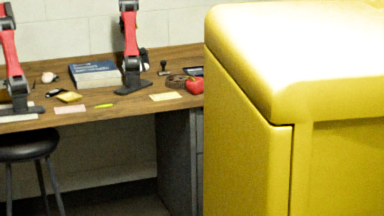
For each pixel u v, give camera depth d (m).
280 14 2.417
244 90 2.110
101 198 4.006
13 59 3.120
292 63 1.911
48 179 3.874
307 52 2.006
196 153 3.406
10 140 3.242
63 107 3.209
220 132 2.445
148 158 4.024
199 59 3.842
